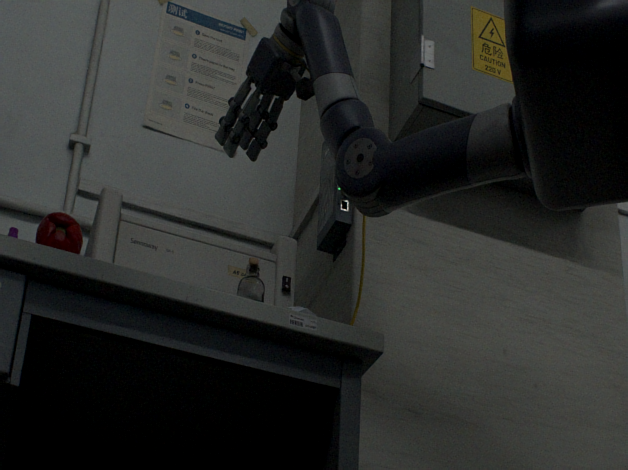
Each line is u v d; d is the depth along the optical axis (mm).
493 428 1623
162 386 1459
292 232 2023
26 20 2040
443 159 1375
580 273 1816
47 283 1223
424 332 1645
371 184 1413
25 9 2049
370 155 1425
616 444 1701
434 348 1640
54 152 1950
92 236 1431
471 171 1368
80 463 1679
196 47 2167
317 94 1530
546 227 1828
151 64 2110
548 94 1009
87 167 1964
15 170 1906
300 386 1424
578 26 952
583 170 1108
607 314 1803
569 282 1798
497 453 1608
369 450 1527
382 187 1418
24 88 1979
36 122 1961
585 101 1013
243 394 1461
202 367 1395
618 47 948
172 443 1647
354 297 1622
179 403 1506
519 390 1670
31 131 1949
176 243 1428
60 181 1932
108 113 2028
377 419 1552
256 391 1449
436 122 1688
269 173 2114
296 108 2205
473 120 1371
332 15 1583
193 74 2136
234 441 1619
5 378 1157
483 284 1726
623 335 1798
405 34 1780
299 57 1643
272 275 1465
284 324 1281
